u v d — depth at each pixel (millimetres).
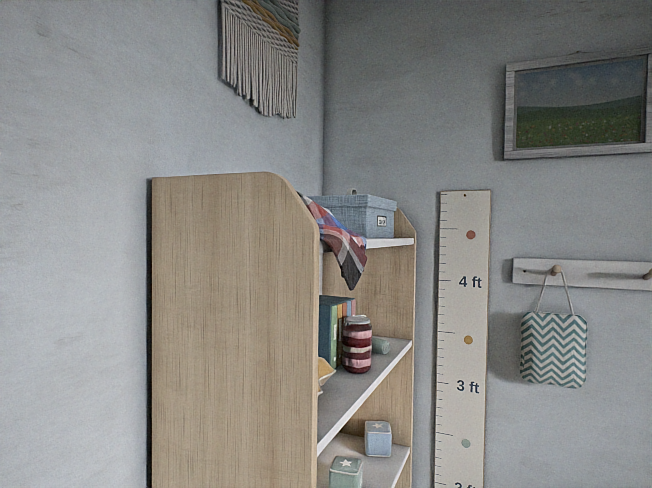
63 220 580
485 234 1186
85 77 605
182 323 679
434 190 1248
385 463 1156
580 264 1091
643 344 1054
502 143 1172
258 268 620
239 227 631
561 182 1117
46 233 559
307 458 595
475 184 1203
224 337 647
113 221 654
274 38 1052
